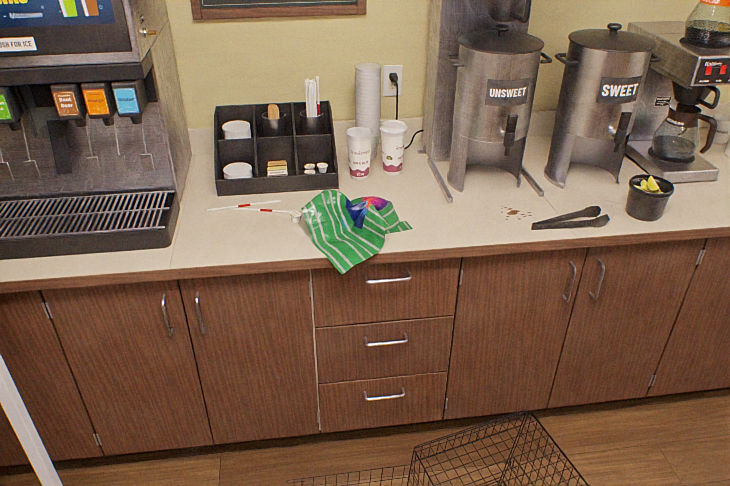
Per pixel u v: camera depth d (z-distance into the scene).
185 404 1.947
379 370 1.980
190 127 2.171
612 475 2.095
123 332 1.747
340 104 2.200
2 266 1.611
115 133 1.664
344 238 1.725
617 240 1.763
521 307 1.908
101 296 1.666
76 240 1.629
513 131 1.747
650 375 2.189
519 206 1.886
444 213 1.849
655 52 1.969
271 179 1.927
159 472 2.104
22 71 1.460
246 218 1.822
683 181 2.006
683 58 1.832
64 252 1.645
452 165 1.973
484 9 1.873
